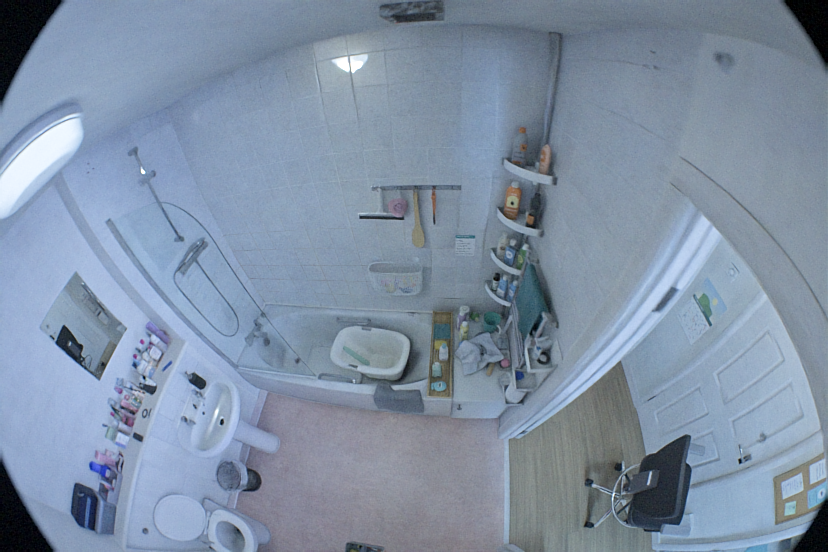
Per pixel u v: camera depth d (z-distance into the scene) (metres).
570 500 1.325
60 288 0.462
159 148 0.901
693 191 0.292
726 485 0.521
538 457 1.612
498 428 1.817
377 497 1.481
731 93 0.145
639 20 0.238
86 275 0.644
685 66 0.217
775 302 0.135
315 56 0.802
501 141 1.059
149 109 0.630
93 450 0.459
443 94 0.930
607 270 0.638
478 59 0.803
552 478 1.477
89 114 0.190
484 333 1.805
